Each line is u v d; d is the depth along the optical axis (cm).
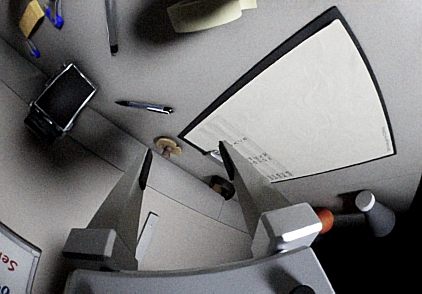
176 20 9.5
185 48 16.8
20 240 19.4
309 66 13.4
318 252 102.4
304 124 19.8
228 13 9.0
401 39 6.6
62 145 31.5
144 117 32.0
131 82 24.1
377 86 11.3
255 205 5.8
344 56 10.9
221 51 15.9
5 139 21.4
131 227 6.1
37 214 24.7
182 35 15.4
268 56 14.4
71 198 31.0
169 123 31.0
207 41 15.3
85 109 34.9
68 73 21.0
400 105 11.2
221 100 21.7
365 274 144.3
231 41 14.6
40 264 21.8
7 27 14.1
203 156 38.0
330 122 17.7
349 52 10.3
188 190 49.2
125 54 19.3
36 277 19.9
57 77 19.5
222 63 17.2
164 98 25.4
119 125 38.9
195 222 50.2
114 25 14.9
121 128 40.0
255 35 13.3
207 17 8.9
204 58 17.3
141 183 8.0
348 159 21.5
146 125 34.5
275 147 25.9
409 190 20.2
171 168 47.3
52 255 24.5
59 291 22.5
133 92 26.2
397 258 117.8
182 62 18.6
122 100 29.2
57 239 26.5
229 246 56.1
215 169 41.9
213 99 22.5
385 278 117.0
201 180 52.4
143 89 24.9
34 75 26.0
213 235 53.1
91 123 35.6
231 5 8.7
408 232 121.4
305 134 21.1
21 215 21.9
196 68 18.8
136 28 15.5
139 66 20.8
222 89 20.5
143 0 12.3
